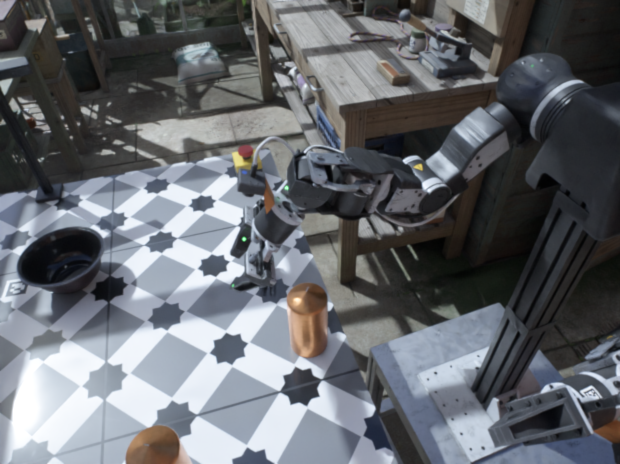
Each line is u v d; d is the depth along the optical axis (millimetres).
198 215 1126
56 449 722
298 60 1905
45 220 1126
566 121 594
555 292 763
